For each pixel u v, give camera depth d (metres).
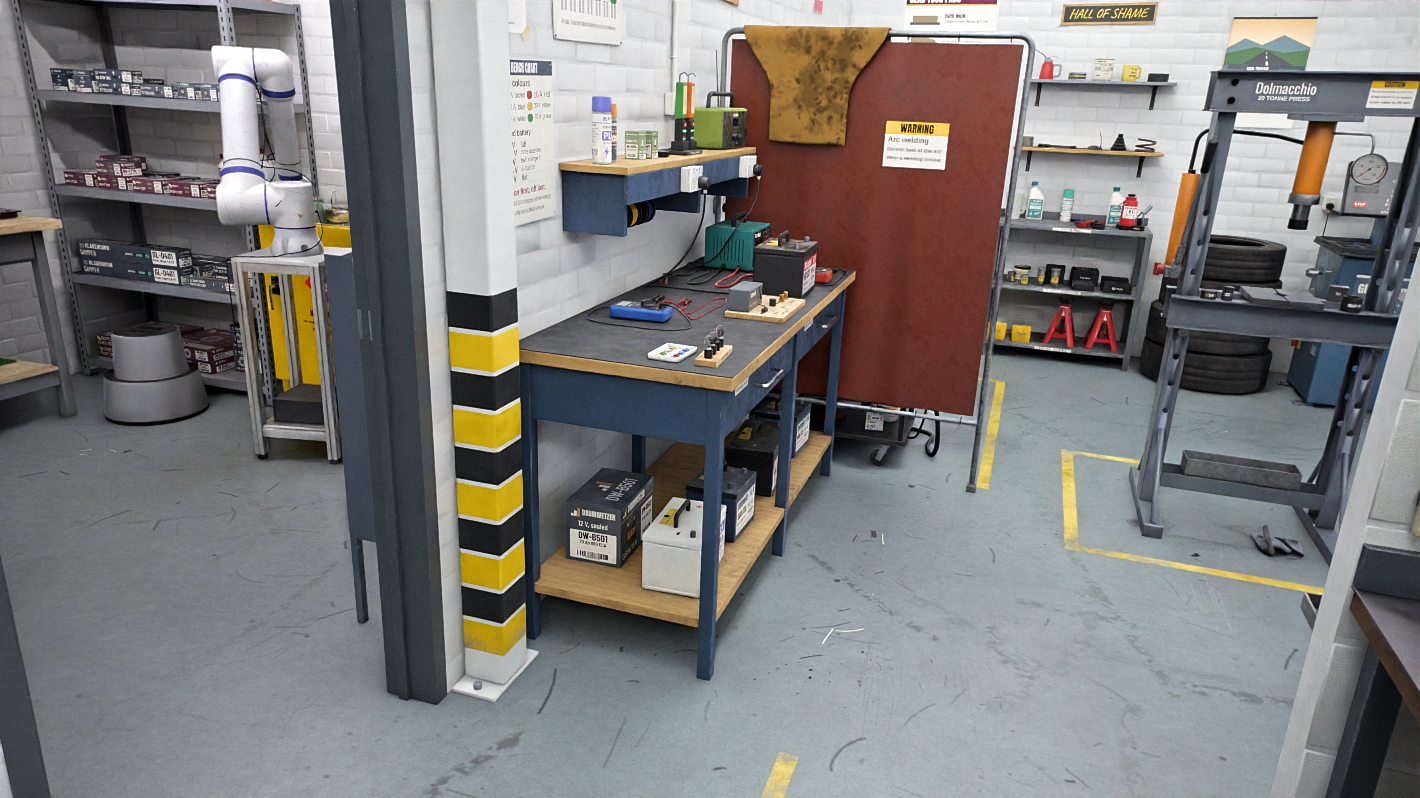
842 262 3.901
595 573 2.813
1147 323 5.798
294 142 4.121
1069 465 4.322
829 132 3.730
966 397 3.888
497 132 2.161
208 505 3.585
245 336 3.861
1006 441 4.592
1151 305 5.749
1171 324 3.609
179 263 4.650
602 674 2.655
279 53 3.910
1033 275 6.291
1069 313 6.007
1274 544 3.530
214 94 4.301
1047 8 5.823
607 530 2.821
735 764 2.326
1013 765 2.368
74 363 5.004
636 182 2.728
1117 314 6.195
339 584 3.069
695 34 3.617
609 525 2.814
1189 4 5.588
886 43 3.600
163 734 2.363
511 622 2.552
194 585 3.034
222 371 4.829
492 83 2.116
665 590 2.714
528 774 2.266
